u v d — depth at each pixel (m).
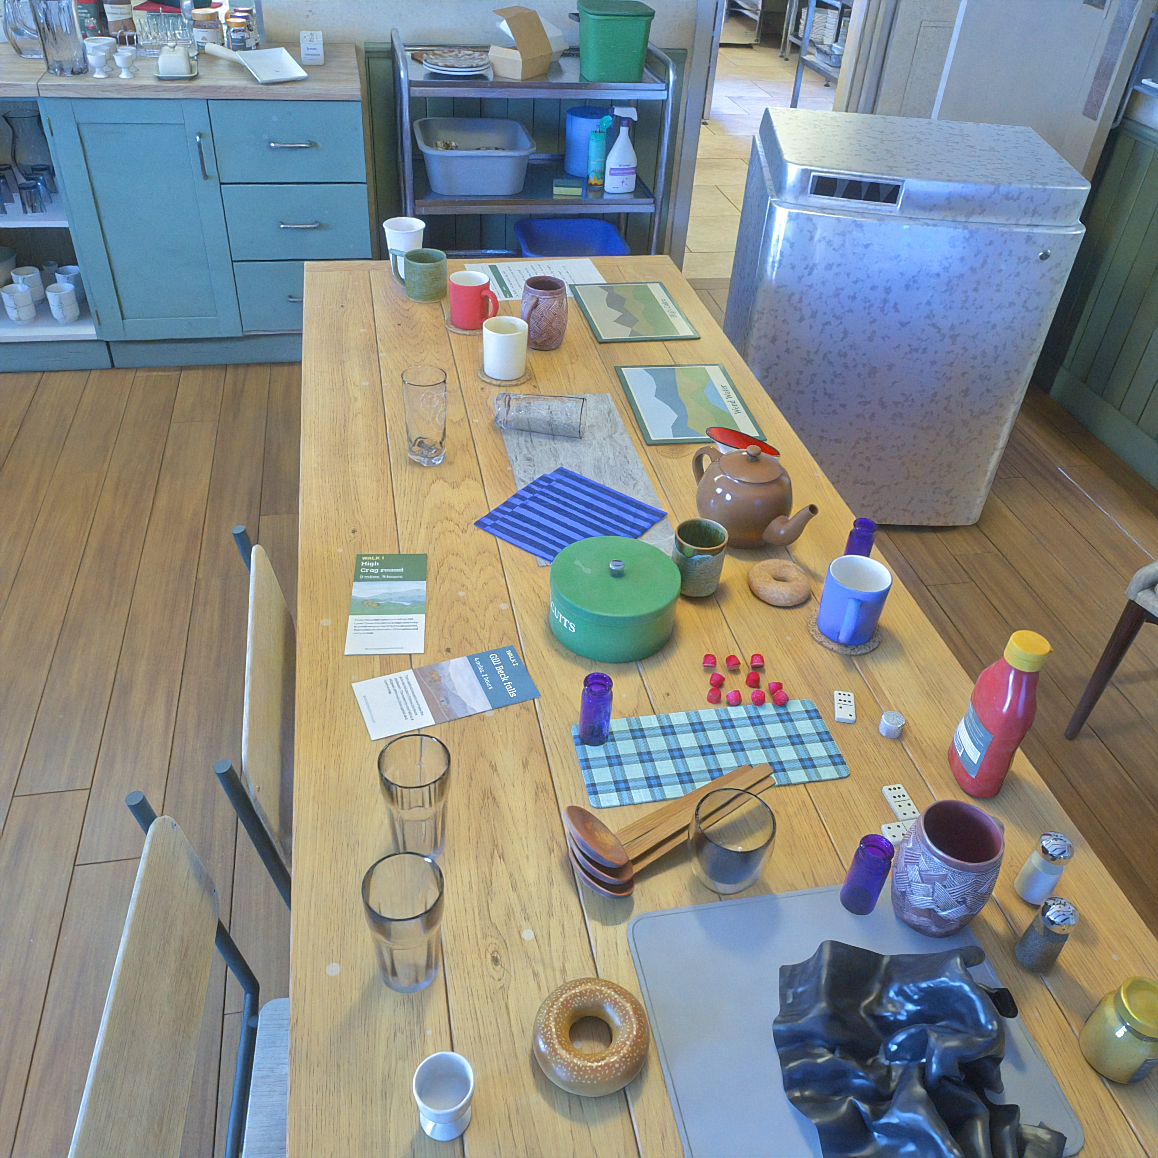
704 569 1.365
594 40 3.098
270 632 1.342
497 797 1.116
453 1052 0.833
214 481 2.919
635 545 1.359
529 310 1.906
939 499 2.822
